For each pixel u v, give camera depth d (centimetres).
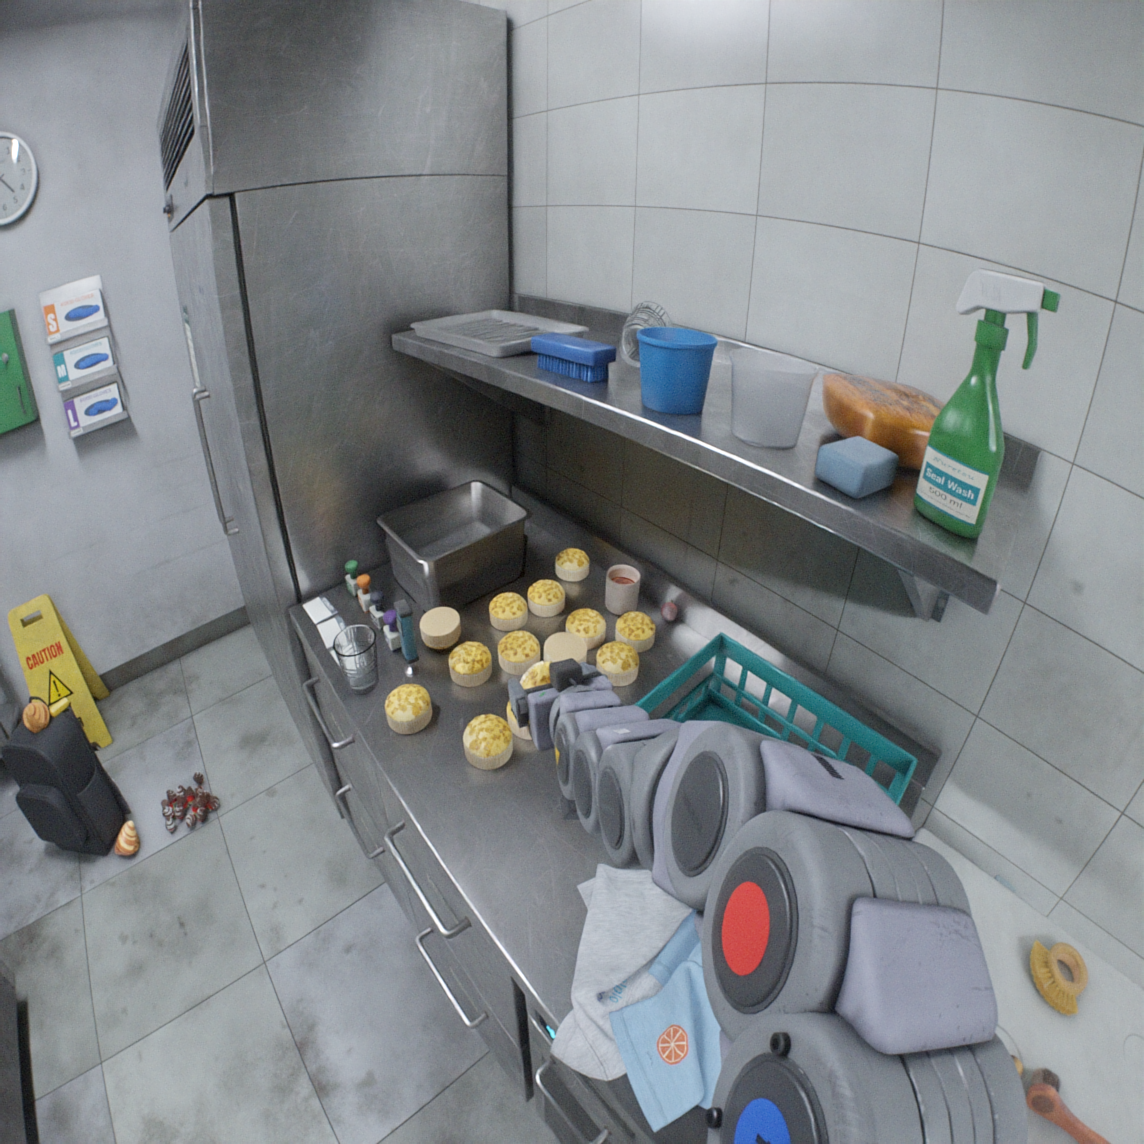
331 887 163.7
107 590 210.9
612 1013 62.0
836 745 97.6
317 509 127.4
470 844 82.6
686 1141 51.0
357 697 106.6
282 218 97.0
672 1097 53.9
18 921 132.0
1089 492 57.9
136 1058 111.9
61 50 122.2
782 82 73.2
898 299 72.6
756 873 19.1
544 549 152.1
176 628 241.6
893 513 51.9
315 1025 129.7
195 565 239.4
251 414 108.1
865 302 76.9
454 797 89.4
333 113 94.7
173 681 233.4
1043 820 73.2
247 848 171.2
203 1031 122.4
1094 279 49.5
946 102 56.2
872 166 68.1
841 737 99.1
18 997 113.4
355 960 145.9
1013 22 44.9
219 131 81.6
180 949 139.6
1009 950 62.1
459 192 121.3
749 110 79.4
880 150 66.2
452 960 109.0
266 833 176.8
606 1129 67.4
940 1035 13.4
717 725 26.3
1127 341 48.4
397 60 98.1
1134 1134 37.9
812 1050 13.8
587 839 83.8
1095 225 47.1
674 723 42.0
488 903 75.0
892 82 60.7
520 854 81.6
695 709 101.5
